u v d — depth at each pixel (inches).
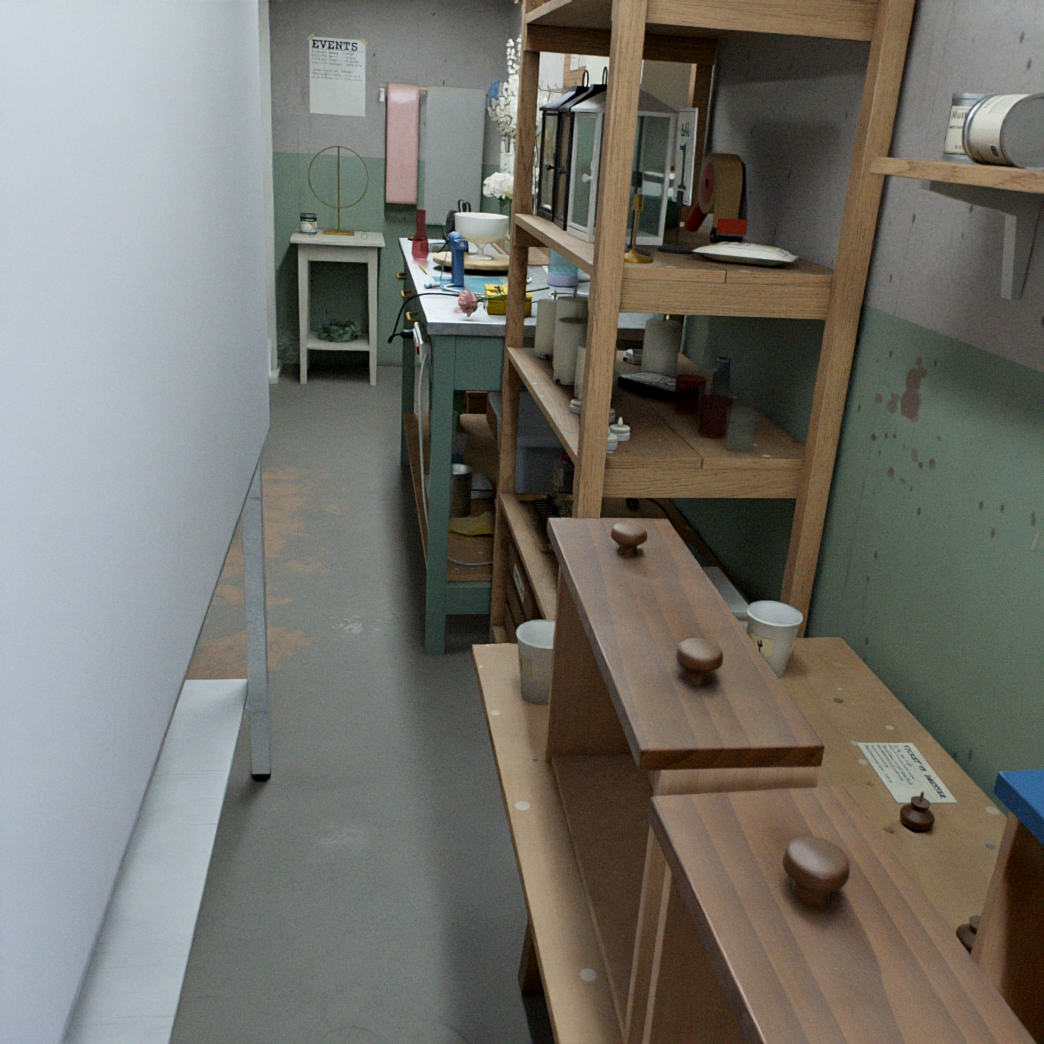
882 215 61.38
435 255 129.27
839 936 22.85
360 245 202.68
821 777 50.40
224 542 54.92
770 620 60.43
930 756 52.73
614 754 50.30
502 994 67.55
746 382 82.61
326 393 206.31
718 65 89.08
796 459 67.33
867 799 48.94
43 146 24.60
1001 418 50.07
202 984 66.80
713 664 32.34
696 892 23.89
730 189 74.95
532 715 54.02
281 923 72.19
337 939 71.12
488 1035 64.47
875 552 62.14
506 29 210.52
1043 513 47.01
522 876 42.61
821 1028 20.46
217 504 52.35
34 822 24.37
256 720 84.88
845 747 53.02
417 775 89.28
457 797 86.75
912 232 58.08
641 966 32.20
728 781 30.07
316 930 71.78
